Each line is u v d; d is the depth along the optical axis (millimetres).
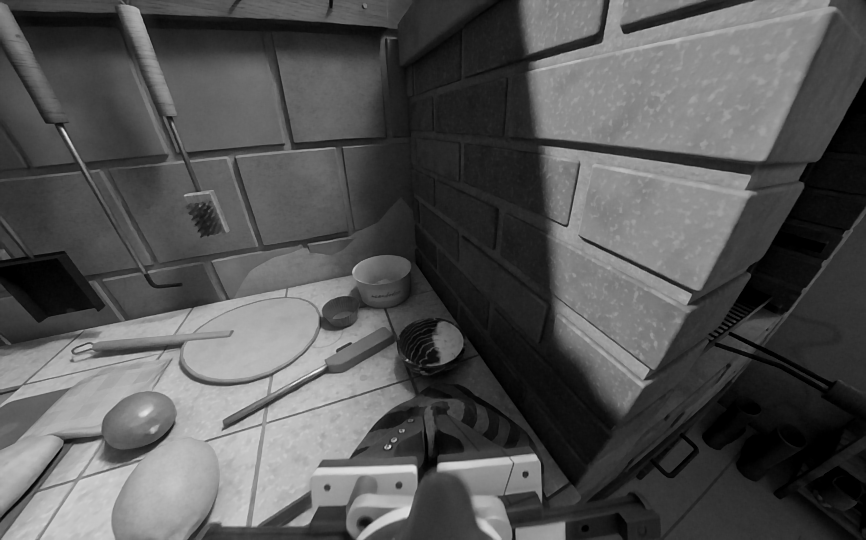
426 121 435
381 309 511
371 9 404
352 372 376
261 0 346
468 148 327
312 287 579
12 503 200
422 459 146
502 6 211
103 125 348
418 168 534
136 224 423
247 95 411
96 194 340
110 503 217
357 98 479
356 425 305
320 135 482
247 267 534
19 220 349
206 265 501
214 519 214
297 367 381
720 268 123
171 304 499
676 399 349
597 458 214
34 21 280
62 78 309
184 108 383
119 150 368
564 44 168
